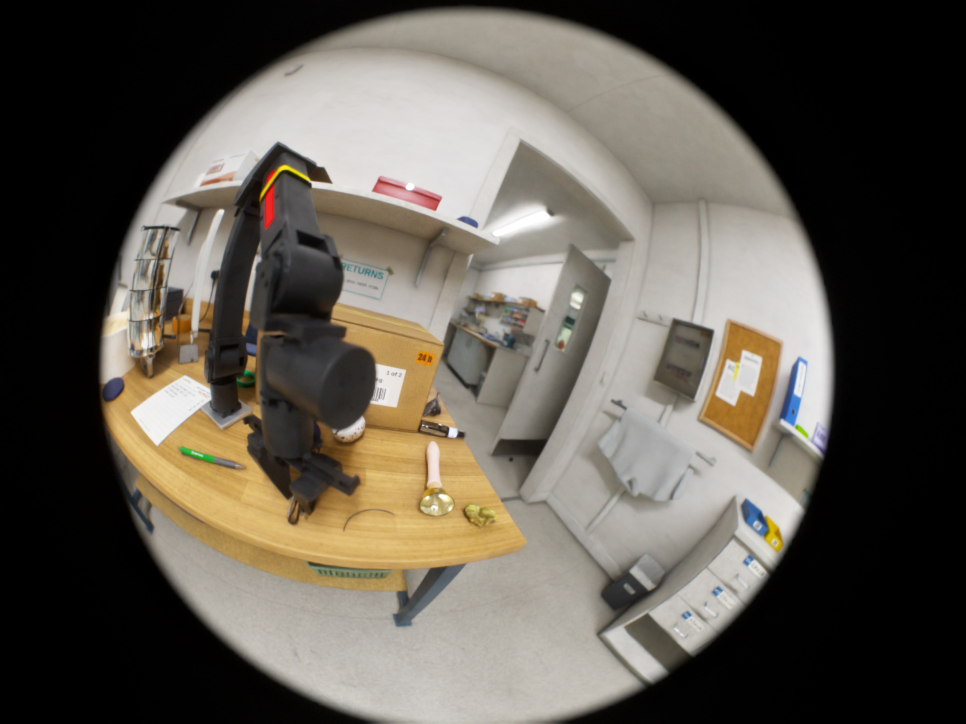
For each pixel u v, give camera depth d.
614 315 1.230
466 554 0.226
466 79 0.419
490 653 0.375
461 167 0.667
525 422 2.111
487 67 0.368
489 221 2.968
